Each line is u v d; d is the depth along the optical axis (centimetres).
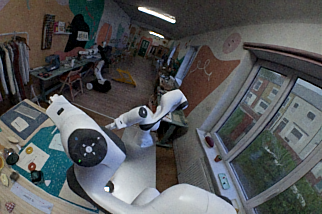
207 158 119.7
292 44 47.3
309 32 28.6
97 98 260.8
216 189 89.3
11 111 44.2
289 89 63.4
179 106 89.8
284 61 64.2
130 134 113.7
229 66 136.6
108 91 311.2
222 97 139.5
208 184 94.6
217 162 116.3
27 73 87.8
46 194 28.7
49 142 53.0
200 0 148.5
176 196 16.1
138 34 1006.5
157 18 402.5
